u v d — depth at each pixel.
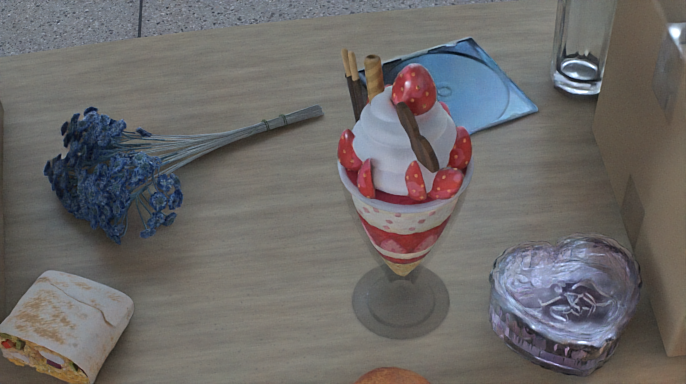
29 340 0.671
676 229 0.670
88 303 0.703
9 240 0.799
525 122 0.886
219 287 0.761
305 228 0.802
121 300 0.719
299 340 0.724
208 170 0.852
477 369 0.701
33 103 0.925
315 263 0.776
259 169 0.851
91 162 0.802
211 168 0.854
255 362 0.711
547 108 0.899
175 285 0.763
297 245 0.789
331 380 0.698
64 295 0.705
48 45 1.324
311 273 0.769
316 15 1.349
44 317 0.686
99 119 0.834
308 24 0.999
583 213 0.806
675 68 0.650
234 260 0.780
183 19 1.353
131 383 0.698
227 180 0.843
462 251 0.781
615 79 0.792
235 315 0.741
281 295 0.754
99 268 0.776
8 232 0.806
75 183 0.829
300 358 0.712
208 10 1.366
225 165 0.856
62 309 0.693
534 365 0.702
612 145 0.814
